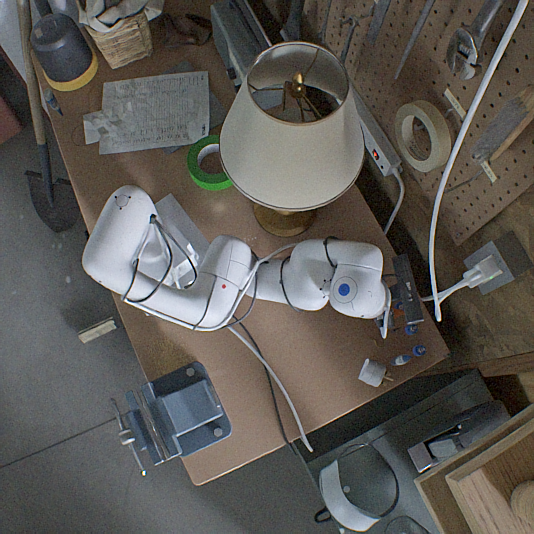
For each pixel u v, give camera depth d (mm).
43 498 1614
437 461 819
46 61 1057
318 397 943
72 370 1765
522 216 658
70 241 1921
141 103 1140
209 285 807
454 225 814
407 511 909
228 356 967
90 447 1679
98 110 1140
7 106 1898
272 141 643
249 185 738
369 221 1056
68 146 1110
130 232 751
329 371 959
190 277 1006
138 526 1595
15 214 1957
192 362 949
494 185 656
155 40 1206
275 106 1143
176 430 809
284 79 804
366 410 1277
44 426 1698
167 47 1198
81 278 1875
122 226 743
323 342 977
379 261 757
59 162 2030
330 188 732
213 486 1645
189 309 780
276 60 707
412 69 725
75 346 1793
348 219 1057
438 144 673
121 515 1605
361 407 1396
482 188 688
